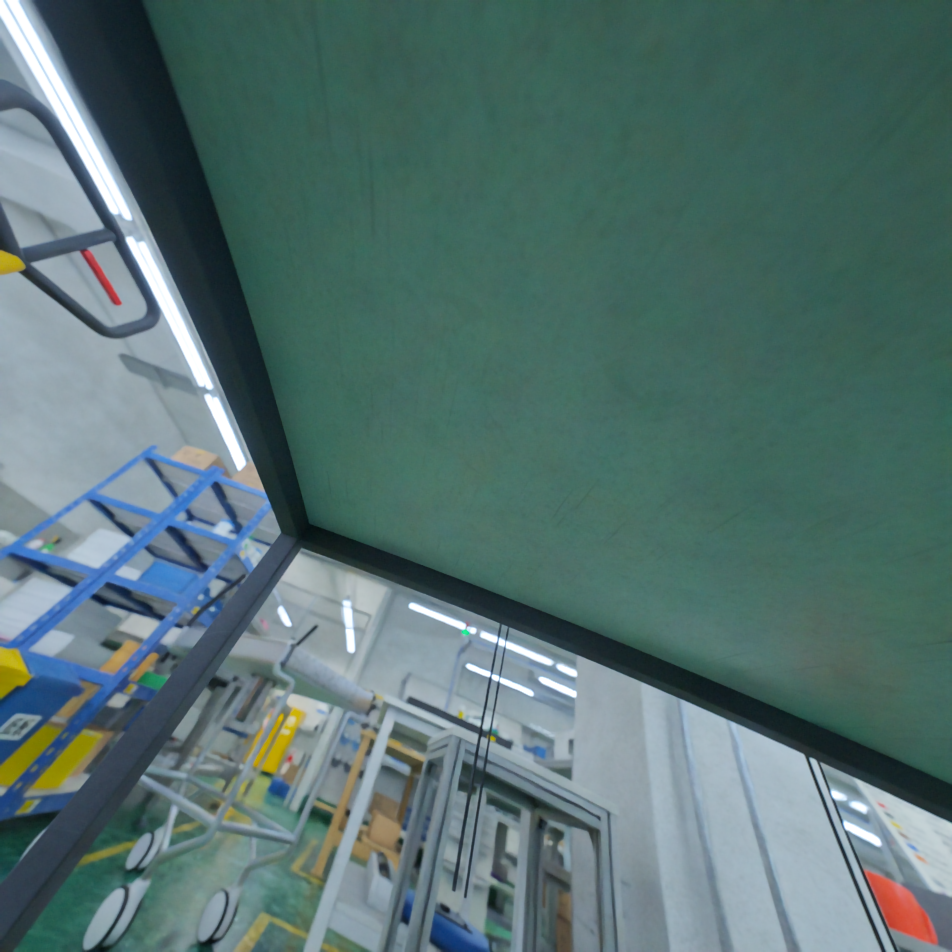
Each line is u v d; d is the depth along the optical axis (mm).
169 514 2504
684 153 200
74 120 2184
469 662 4549
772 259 219
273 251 302
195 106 255
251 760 1415
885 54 174
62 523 4549
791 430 281
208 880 1986
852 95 181
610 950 884
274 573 589
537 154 214
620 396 298
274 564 598
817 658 470
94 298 4054
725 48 179
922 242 205
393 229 262
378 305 305
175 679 493
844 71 178
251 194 278
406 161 234
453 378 333
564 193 221
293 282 316
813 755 578
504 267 256
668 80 187
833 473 297
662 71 186
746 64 181
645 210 217
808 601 405
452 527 517
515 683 4497
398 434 410
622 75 190
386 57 209
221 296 318
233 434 3977
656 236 223
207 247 294
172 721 477
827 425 273
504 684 4234
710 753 1205
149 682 2423
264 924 1786
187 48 238
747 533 362
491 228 243
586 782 1423
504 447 375
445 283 276
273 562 599
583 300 256
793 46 176
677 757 1180
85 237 838
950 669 415
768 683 546
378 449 441
